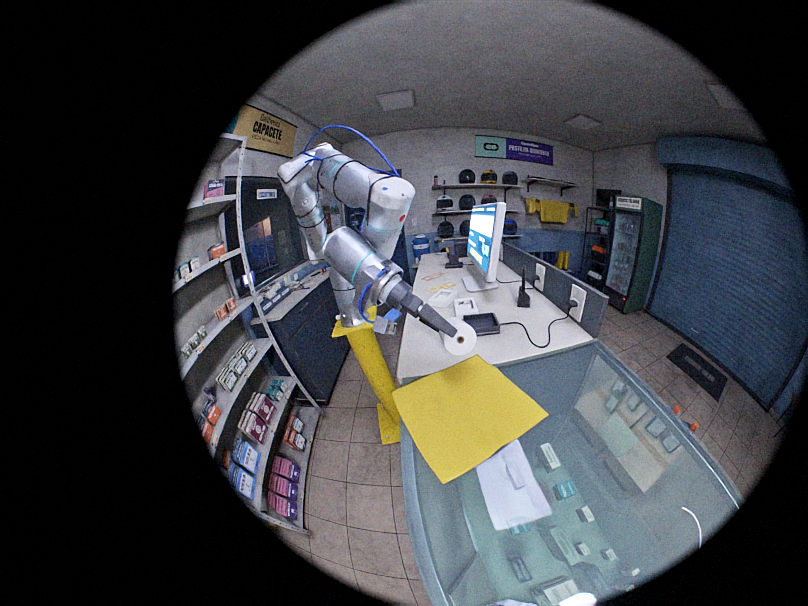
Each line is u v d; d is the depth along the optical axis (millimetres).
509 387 430
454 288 973
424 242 2714
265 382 682
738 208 790
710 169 892
